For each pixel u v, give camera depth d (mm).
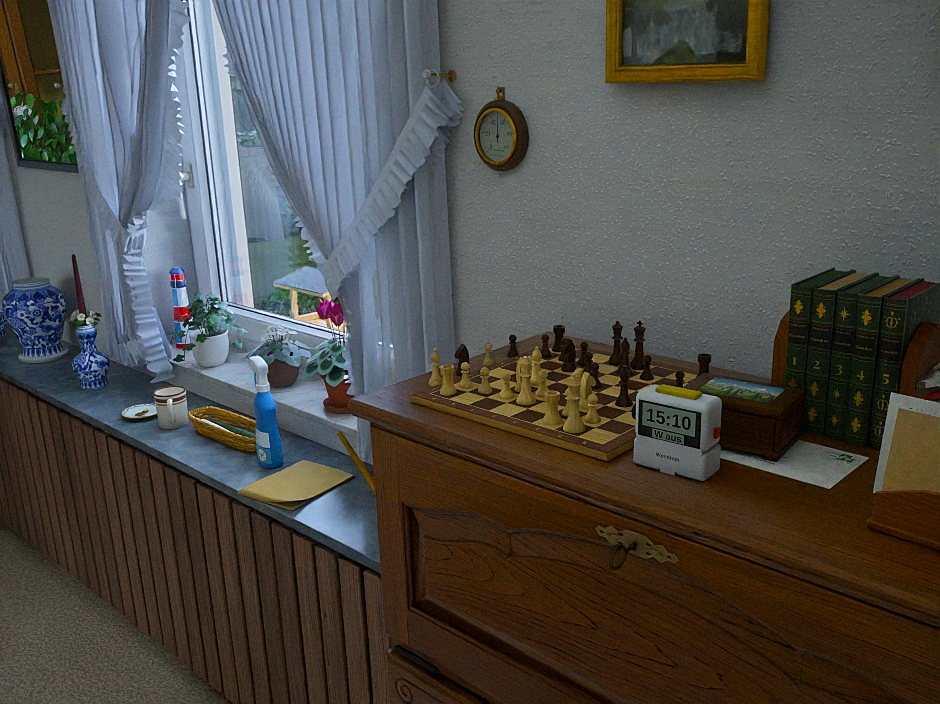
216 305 2673
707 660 1022
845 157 1240
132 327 2724
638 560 1068
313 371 2220
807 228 1300
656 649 1070
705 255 1422
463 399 1303
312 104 1917
